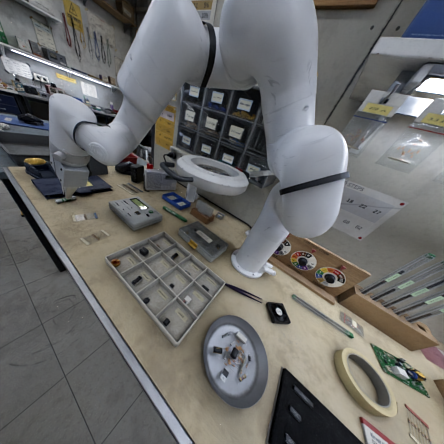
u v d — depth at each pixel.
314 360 0.316
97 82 2.771
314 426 0.229
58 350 0.725
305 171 0.204
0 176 0.575
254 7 0.158
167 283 0.356
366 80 0.302
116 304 0.293
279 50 0.179
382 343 0.400
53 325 0.790
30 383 0.628
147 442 0.597
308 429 0.225
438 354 0.424
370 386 0.307
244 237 0.626
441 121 0.227
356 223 0.485
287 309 0.399
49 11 1.943
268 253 0.402
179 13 0.187
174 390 0.224
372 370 0.316
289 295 0.441
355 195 0.462
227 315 0.314
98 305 0.283
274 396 0.251
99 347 0.774
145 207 0.537
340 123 0.426
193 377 0.242
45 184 0.502
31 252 1.059
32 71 2.196
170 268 0.393
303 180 0.211
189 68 0.237
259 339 0.296
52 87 2.226
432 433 0.273
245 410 0.229
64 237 0.379
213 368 0.256
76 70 2.374
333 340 0.365
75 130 0.286
